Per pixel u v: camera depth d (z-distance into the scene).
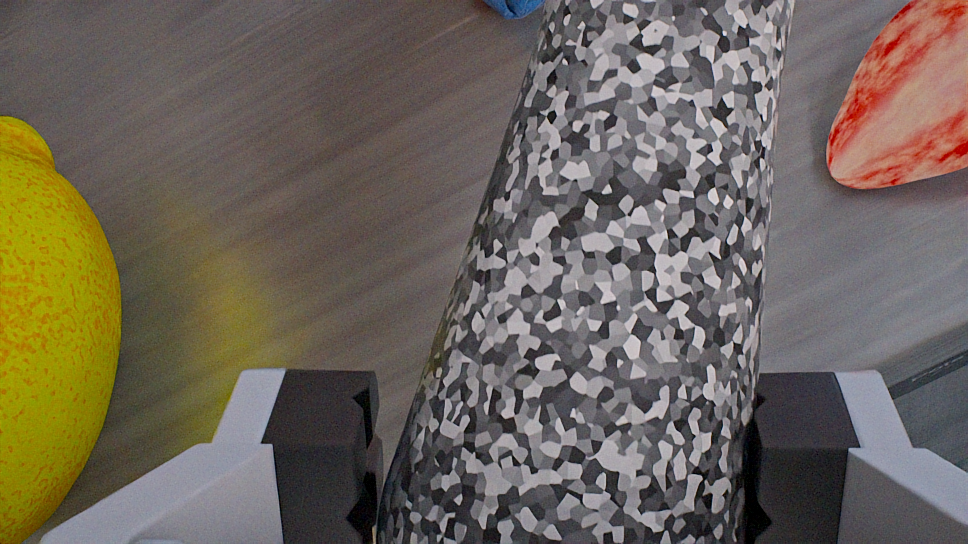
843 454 0.127
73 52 0.327
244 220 0.302
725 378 0.128
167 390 0.300
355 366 0.286
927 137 0.245
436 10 0.297
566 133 0.130
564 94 0.131
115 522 0.117
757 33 0.131
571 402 0.124
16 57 0.333
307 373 0.142
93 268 0.271
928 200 0.255
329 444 0.130
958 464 1.101
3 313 0.251
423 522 0.128
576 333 0.125
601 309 0.125
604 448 0.123
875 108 0.252
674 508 0.124
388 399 0.282
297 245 0.296
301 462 0.131
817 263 0.259
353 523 0.134
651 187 0.126
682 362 0.125
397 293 0.286
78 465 0.275
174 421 0.297
